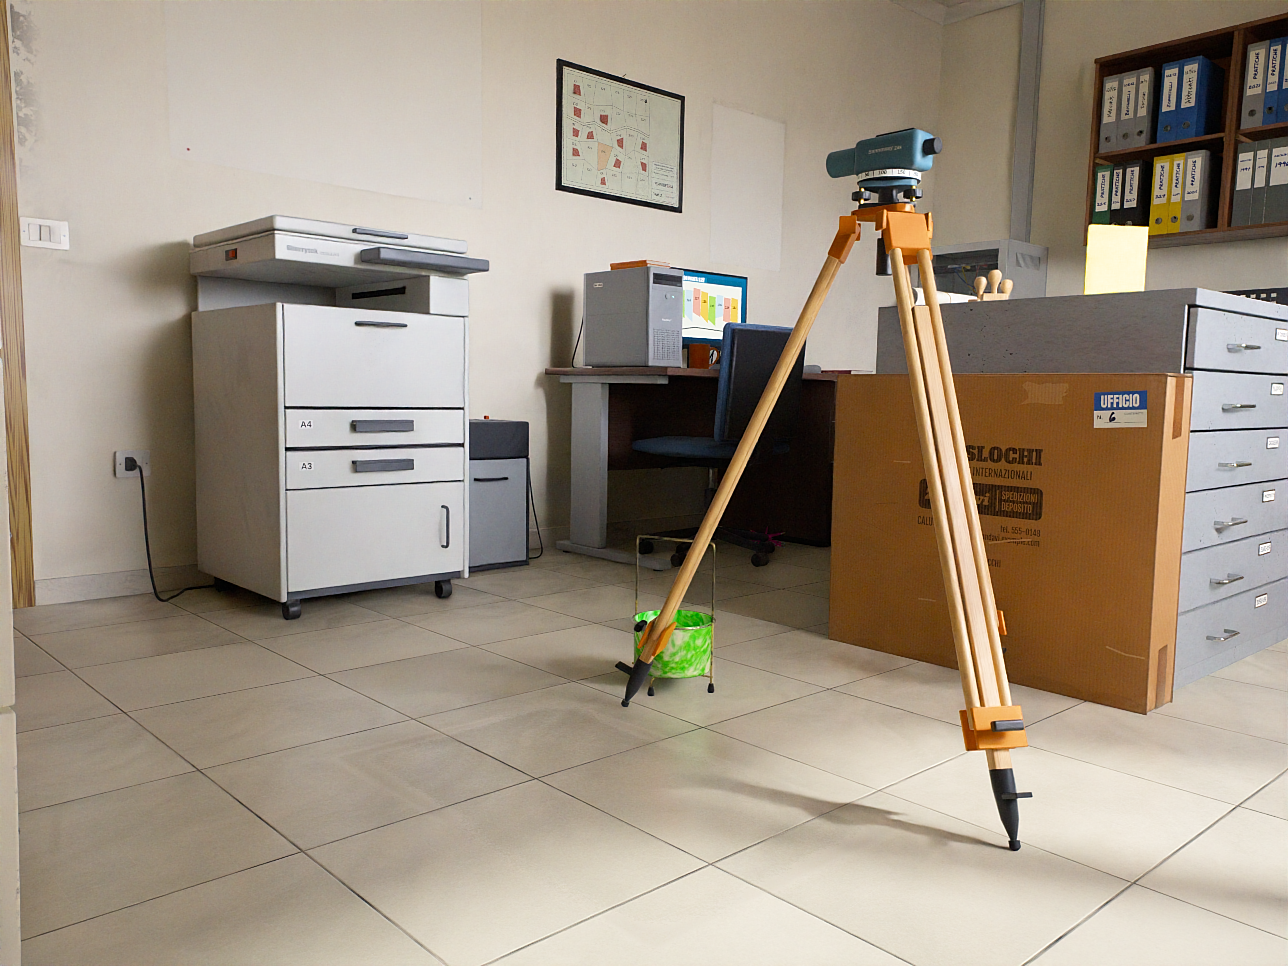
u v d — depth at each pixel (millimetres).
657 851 1432
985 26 5609
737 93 4715
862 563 2589
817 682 2280
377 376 2861
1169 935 1247
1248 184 4429
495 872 1363
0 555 880
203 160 3144
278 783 1656
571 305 4153
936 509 1604
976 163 5680
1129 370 2237
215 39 3143
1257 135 4468
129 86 2993
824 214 5221
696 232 4606
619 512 4423
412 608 2965
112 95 2965
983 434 2329
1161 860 1445
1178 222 4635
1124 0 5077
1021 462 2264
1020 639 2288
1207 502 2272
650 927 1232
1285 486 2633
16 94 2810
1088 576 2170
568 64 4026
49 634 2608
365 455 2856
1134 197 4764
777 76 4892
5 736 894
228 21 3165
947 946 1206
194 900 1284
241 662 2367
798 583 3462
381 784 1656
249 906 1270
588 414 3876
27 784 1647
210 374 3013
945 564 1577
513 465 3623
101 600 3015
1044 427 2222
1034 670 2267
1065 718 2065
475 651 2494
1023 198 5447
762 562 3763
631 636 2672
